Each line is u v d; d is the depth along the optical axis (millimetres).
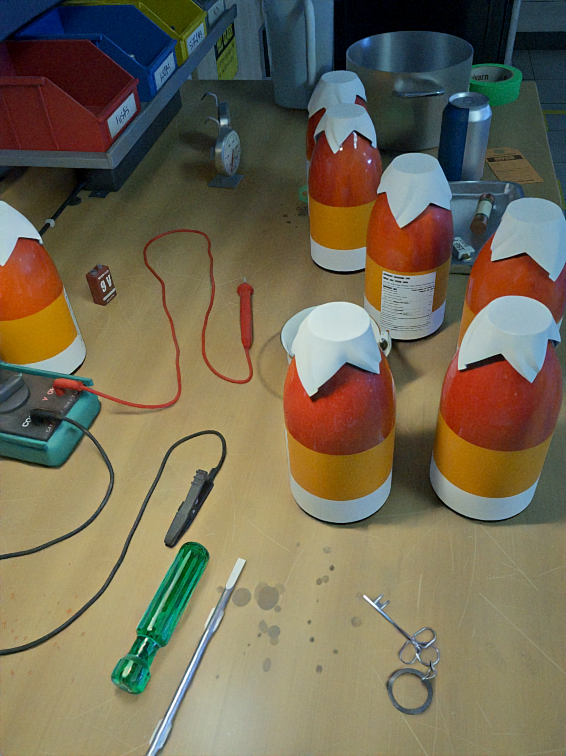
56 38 835
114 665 478
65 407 619
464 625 483
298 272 823
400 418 635
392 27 2366
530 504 555
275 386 678
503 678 455
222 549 542
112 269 854
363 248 786
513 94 1153
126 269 852
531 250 532
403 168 608
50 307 644
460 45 1060
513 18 2280
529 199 553
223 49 1708
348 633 484
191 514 557
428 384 666
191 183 1014
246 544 544
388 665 466
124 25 933
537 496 561
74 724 450
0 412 615
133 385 692
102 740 441
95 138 761
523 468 494
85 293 819
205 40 1031
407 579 513
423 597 501
